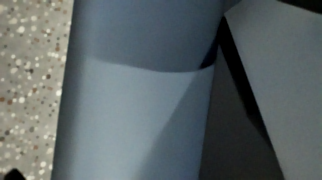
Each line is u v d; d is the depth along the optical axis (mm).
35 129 300
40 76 295
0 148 295
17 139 297
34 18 288
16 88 292
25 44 289
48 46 293
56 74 298
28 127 298
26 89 294
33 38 290
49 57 295
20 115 295
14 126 295
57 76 298
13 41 286
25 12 286
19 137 297
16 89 292
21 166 301
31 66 292
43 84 296
